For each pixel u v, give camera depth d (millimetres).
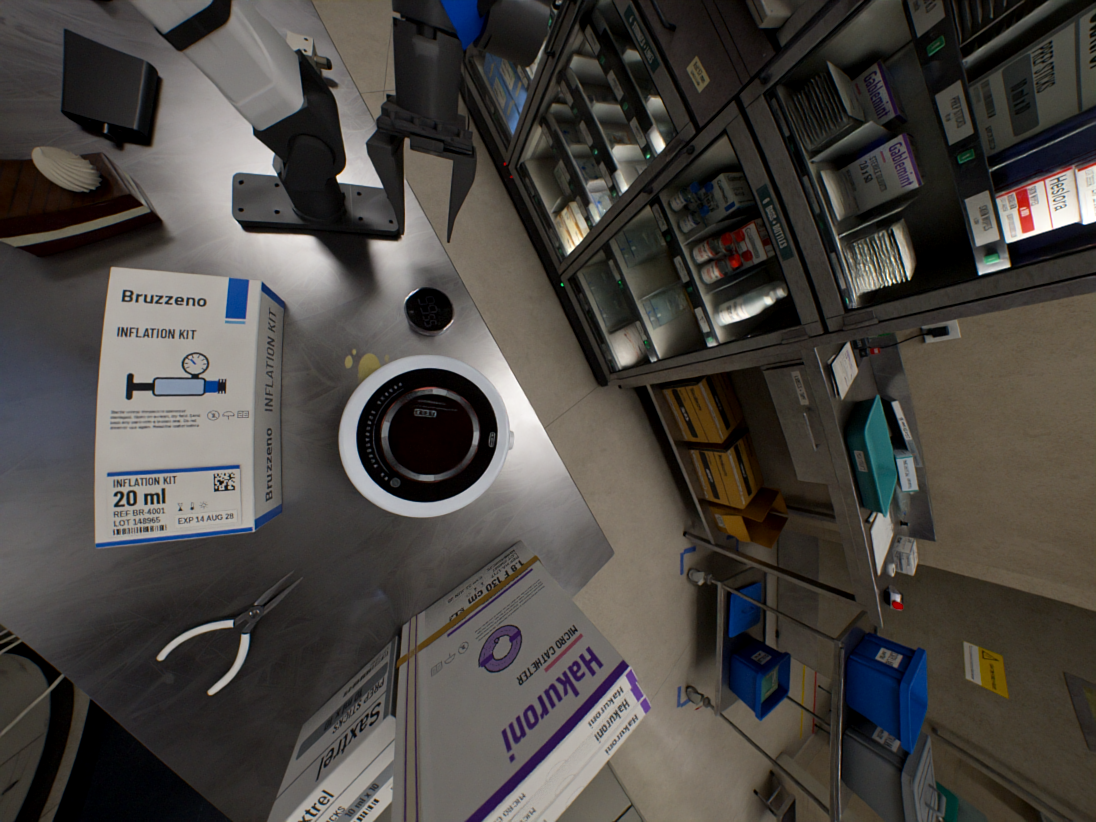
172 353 214
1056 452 711
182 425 214
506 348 1340
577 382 1504
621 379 1332
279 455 284
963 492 919
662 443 1748
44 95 216
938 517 1010
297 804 182
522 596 291
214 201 275
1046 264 344
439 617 311
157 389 207
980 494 881
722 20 499
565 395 1462
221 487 221
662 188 780
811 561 2036
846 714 1036
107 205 210
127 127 232
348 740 215
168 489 203
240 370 238
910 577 1531
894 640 1549
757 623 1657
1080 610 1056
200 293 227
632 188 848
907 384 938
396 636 317
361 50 1143
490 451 331
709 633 1804
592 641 210
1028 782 1132
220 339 233
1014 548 854
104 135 226
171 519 202
